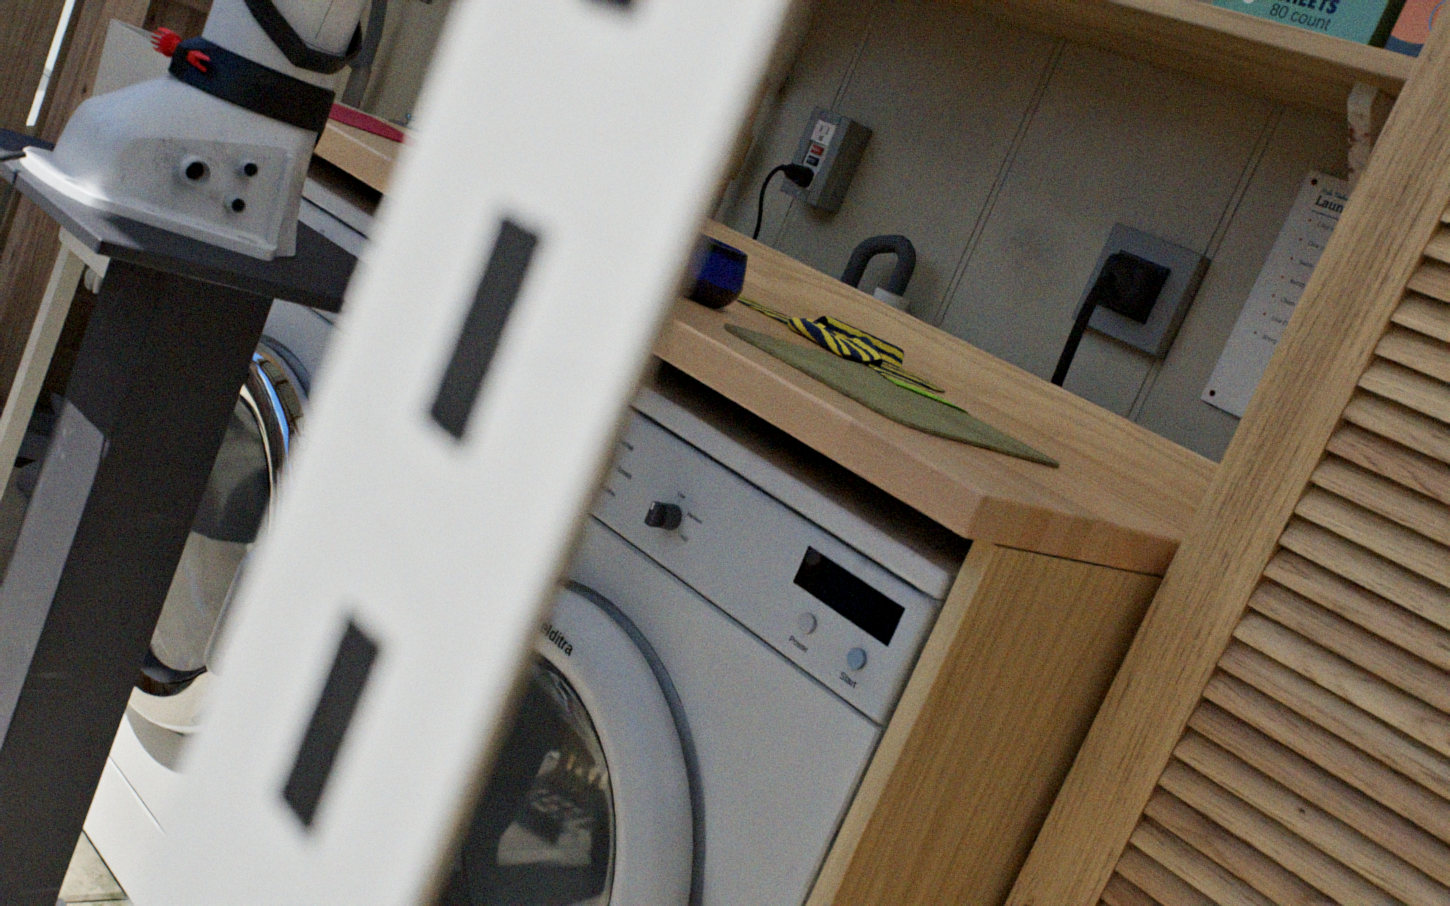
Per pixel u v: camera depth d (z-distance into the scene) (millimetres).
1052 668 1241
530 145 134
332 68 1288
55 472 1359
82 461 1329
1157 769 1243
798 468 1302
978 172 1984
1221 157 1764
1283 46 1443
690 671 1297
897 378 1545
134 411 1308
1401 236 1173
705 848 1270
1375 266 1183
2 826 1388
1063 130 1908
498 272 134
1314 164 1691
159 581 1390
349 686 140
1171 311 1754
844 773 1179
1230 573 1225
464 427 134
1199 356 1749
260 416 1704
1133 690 1266
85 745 1409
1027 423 1745
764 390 1231
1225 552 1231
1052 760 1305
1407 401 1156
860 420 1174
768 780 1226
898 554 1171
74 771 1413
